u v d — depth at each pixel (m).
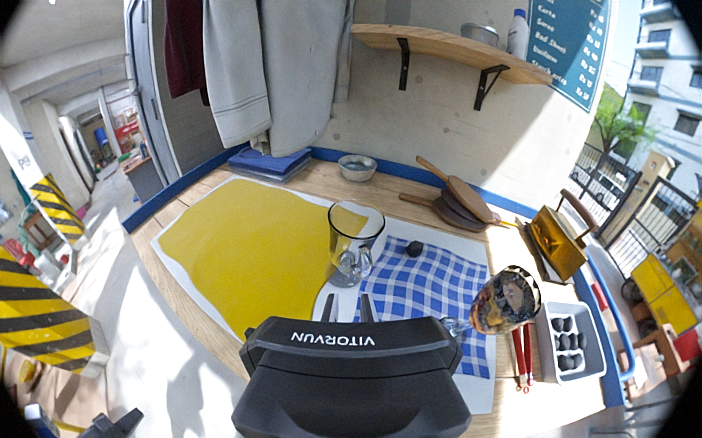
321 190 0.558
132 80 0.374
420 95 0.489
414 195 0.544
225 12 0.106
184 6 0.104
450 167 0.590
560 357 0.112
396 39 0.308
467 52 0.255
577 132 0.260
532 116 0.344
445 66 0.398
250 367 0.062
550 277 0.259
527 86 0.301
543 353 0.136
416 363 0.053
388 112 0.565
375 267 0.335
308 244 0.376
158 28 0.207
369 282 0.312
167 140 0.500
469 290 0.288
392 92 0.517
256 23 0.152
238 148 0.762
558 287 0.253
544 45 0.185
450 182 0.439
